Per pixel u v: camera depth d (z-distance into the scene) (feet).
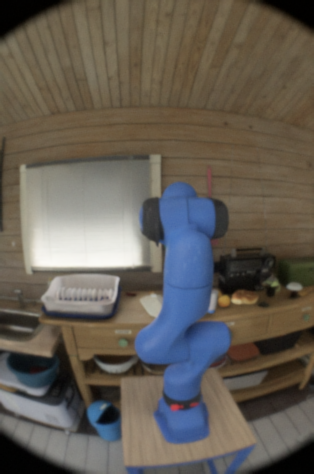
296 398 3.968
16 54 2.211
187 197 1.848
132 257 4.993
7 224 4.521
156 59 3.058
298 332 4.030
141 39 2.555
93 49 2.645
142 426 1.830
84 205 4.506
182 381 1.791
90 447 2.922
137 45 2.688
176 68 3.304
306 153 4.928
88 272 4.675
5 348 2.945
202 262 1.566
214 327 1.856
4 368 3.359
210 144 4.705
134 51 2.826
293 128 4.808
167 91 3.983
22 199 4.412
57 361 3.542
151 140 4.592
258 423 3.492
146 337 1.759
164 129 4.576
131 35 2.446
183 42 2.644
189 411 1.775
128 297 4.386
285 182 4.977
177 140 4.656
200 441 1.571
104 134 4.477
